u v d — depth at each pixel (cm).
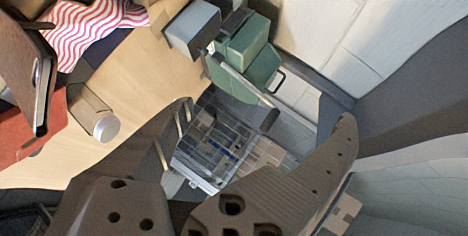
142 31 41.6
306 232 5.5
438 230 124.7
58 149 36.7
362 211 258.6
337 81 82.1
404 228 162.9
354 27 54.4
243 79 59.8
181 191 510.8
